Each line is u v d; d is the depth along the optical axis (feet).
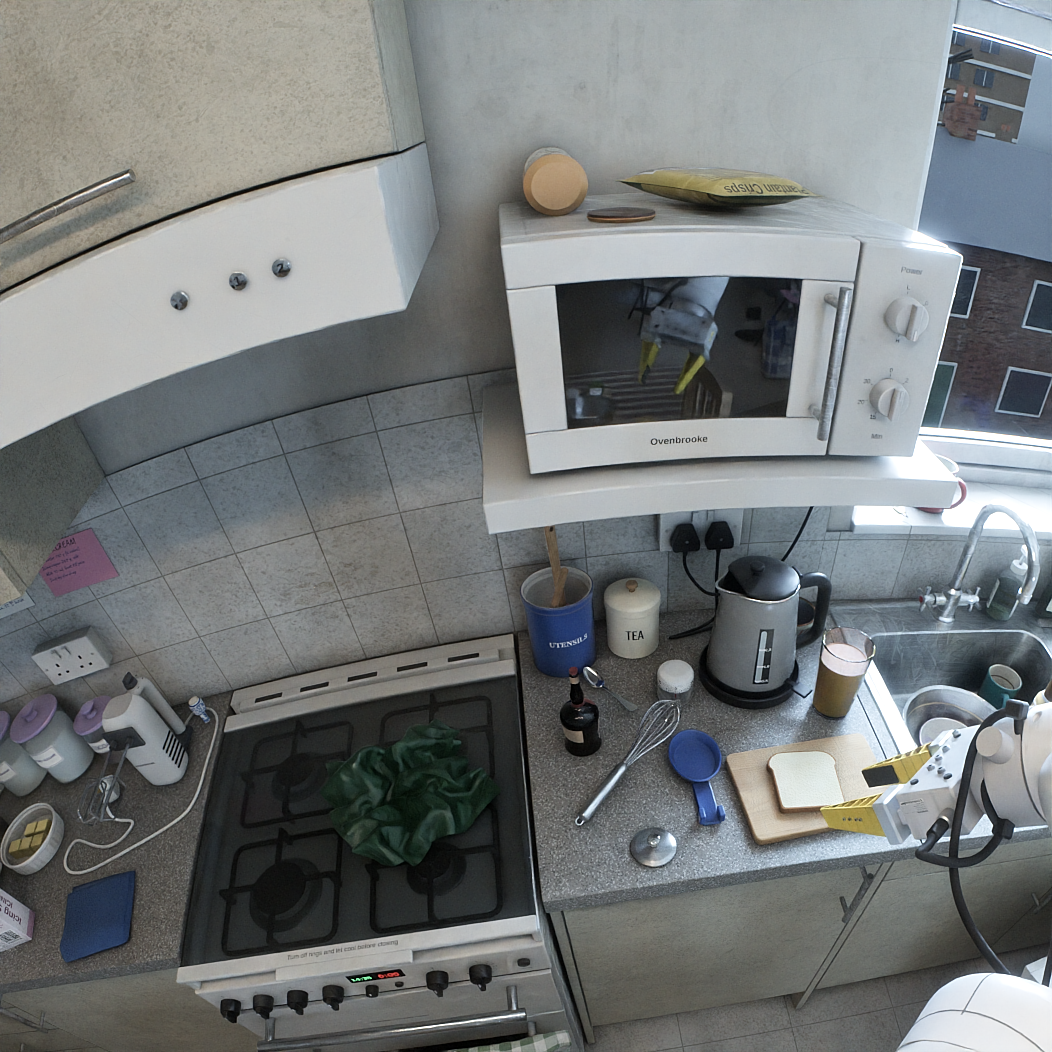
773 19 1.319
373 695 3.858
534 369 1.760
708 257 1.491
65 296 0.971
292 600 3.515
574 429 1.976
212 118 0.933
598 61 1.455
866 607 4.141
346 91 0.976
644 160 1.833
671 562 3.783
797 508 3.519
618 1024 5.984
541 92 1.543
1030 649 4.138
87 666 3.362
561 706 3.765
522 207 1.776
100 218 1.050
